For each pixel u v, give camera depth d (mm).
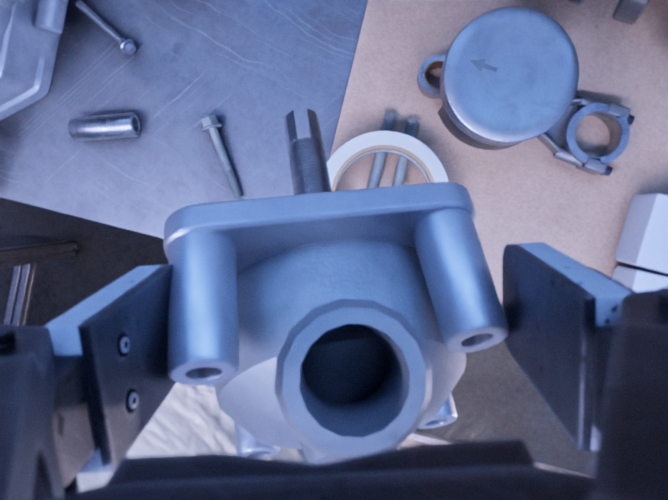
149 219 450
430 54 427
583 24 419
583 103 409
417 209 110
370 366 105
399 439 79
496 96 365
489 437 1468
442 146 432
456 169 433
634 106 422
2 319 1512
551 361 81
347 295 107
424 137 432
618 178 427
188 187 446
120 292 85
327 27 430
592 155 426
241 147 441
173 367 92
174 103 441
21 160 451
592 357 69
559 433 1457
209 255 102
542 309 83
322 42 431
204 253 102
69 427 67
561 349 76
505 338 106
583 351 69
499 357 1449
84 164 449
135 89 442
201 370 99
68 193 452
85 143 447
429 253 109
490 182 432
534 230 433
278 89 436
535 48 361
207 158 443
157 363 92
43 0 401
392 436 79
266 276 113
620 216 429
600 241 431
